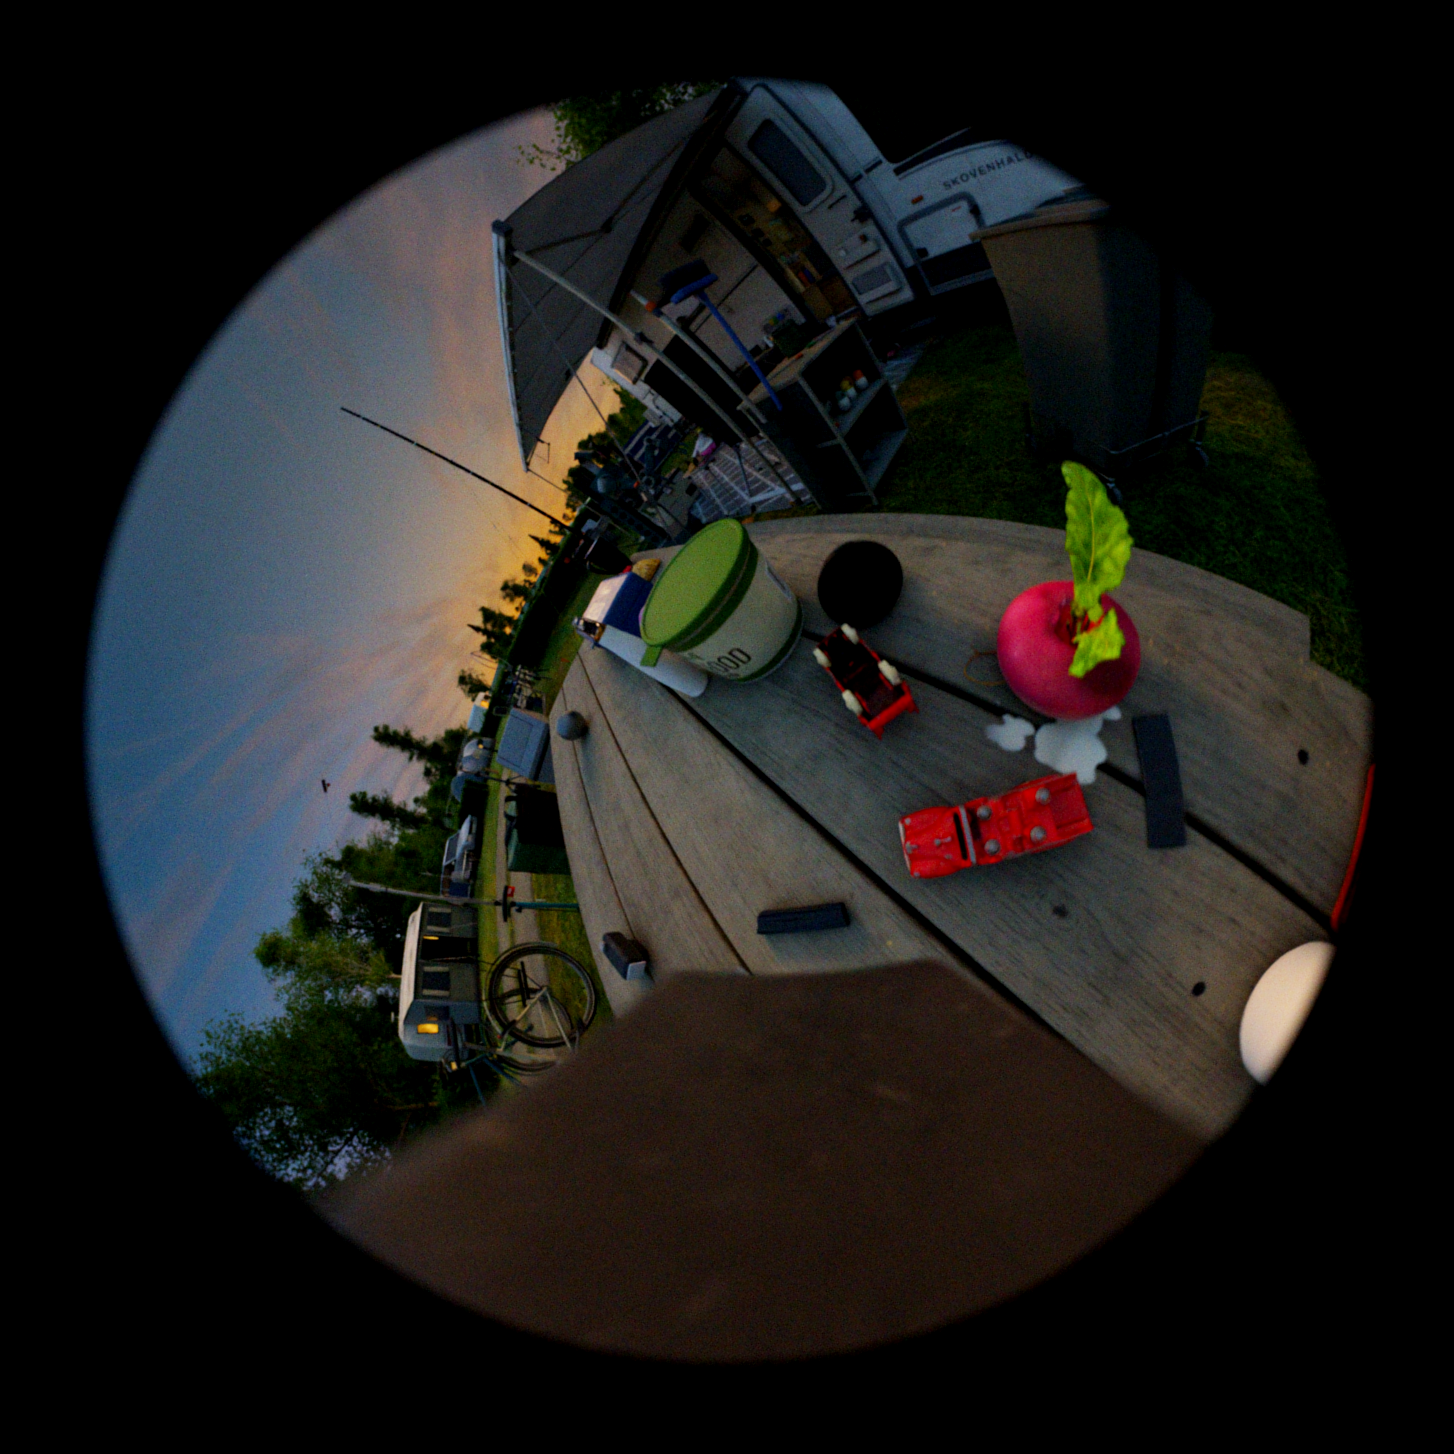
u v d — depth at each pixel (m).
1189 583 0.137
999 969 0.104
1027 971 0.092
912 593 0.221
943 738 0.177
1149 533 0.334
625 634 0.298
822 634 0.280
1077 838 0.100
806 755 0.251
